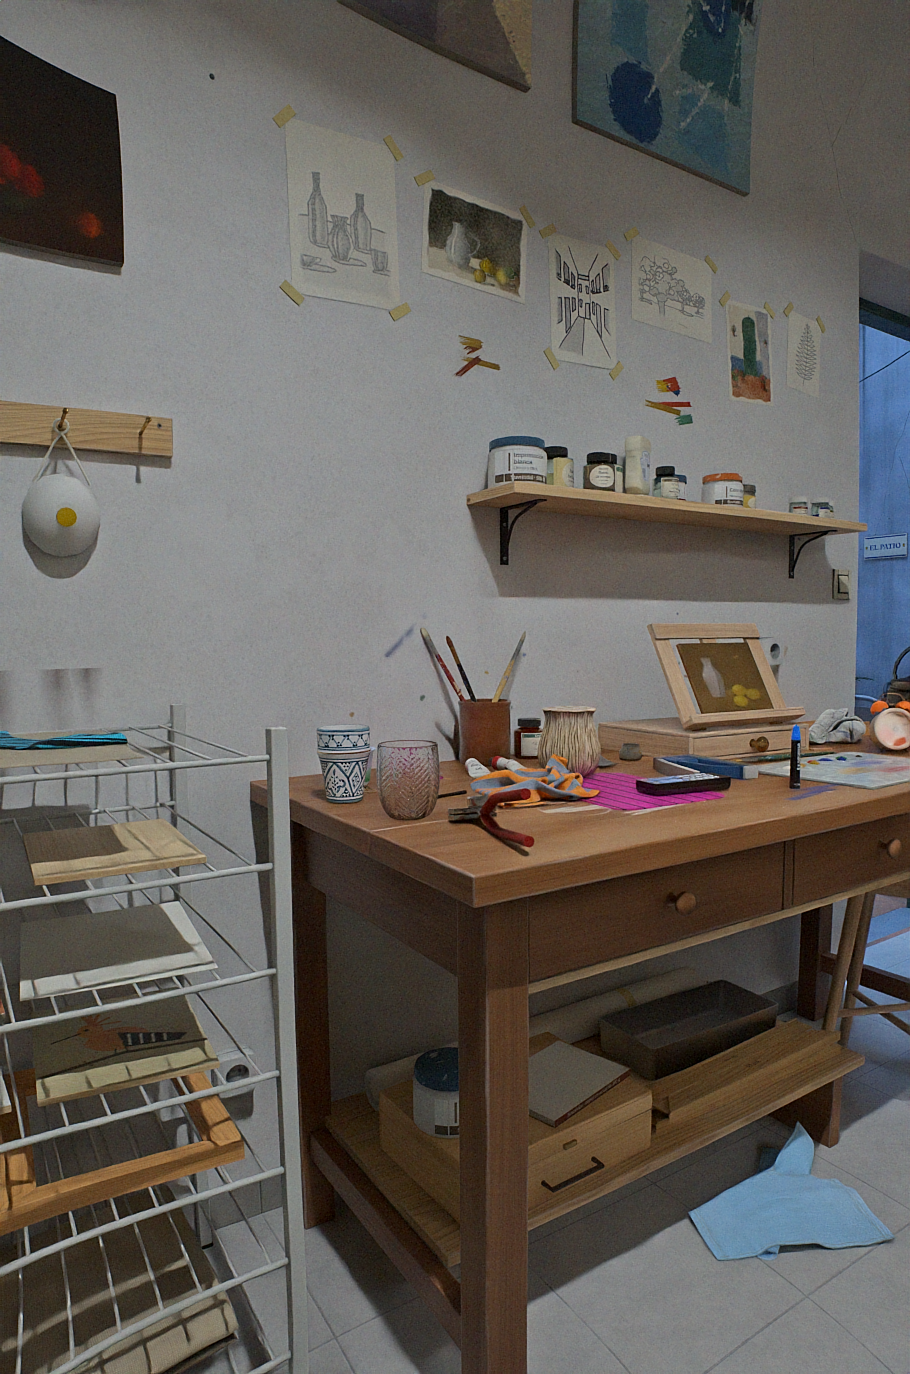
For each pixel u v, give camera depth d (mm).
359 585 1508
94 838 1041
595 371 1768
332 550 1476
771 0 1976
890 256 2325
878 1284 1308
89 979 926
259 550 1406
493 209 1605
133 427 1269
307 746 1475
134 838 1039
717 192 1934
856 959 1920
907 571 5257
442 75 1526
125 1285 1084
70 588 1254
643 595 1887
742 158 1947
